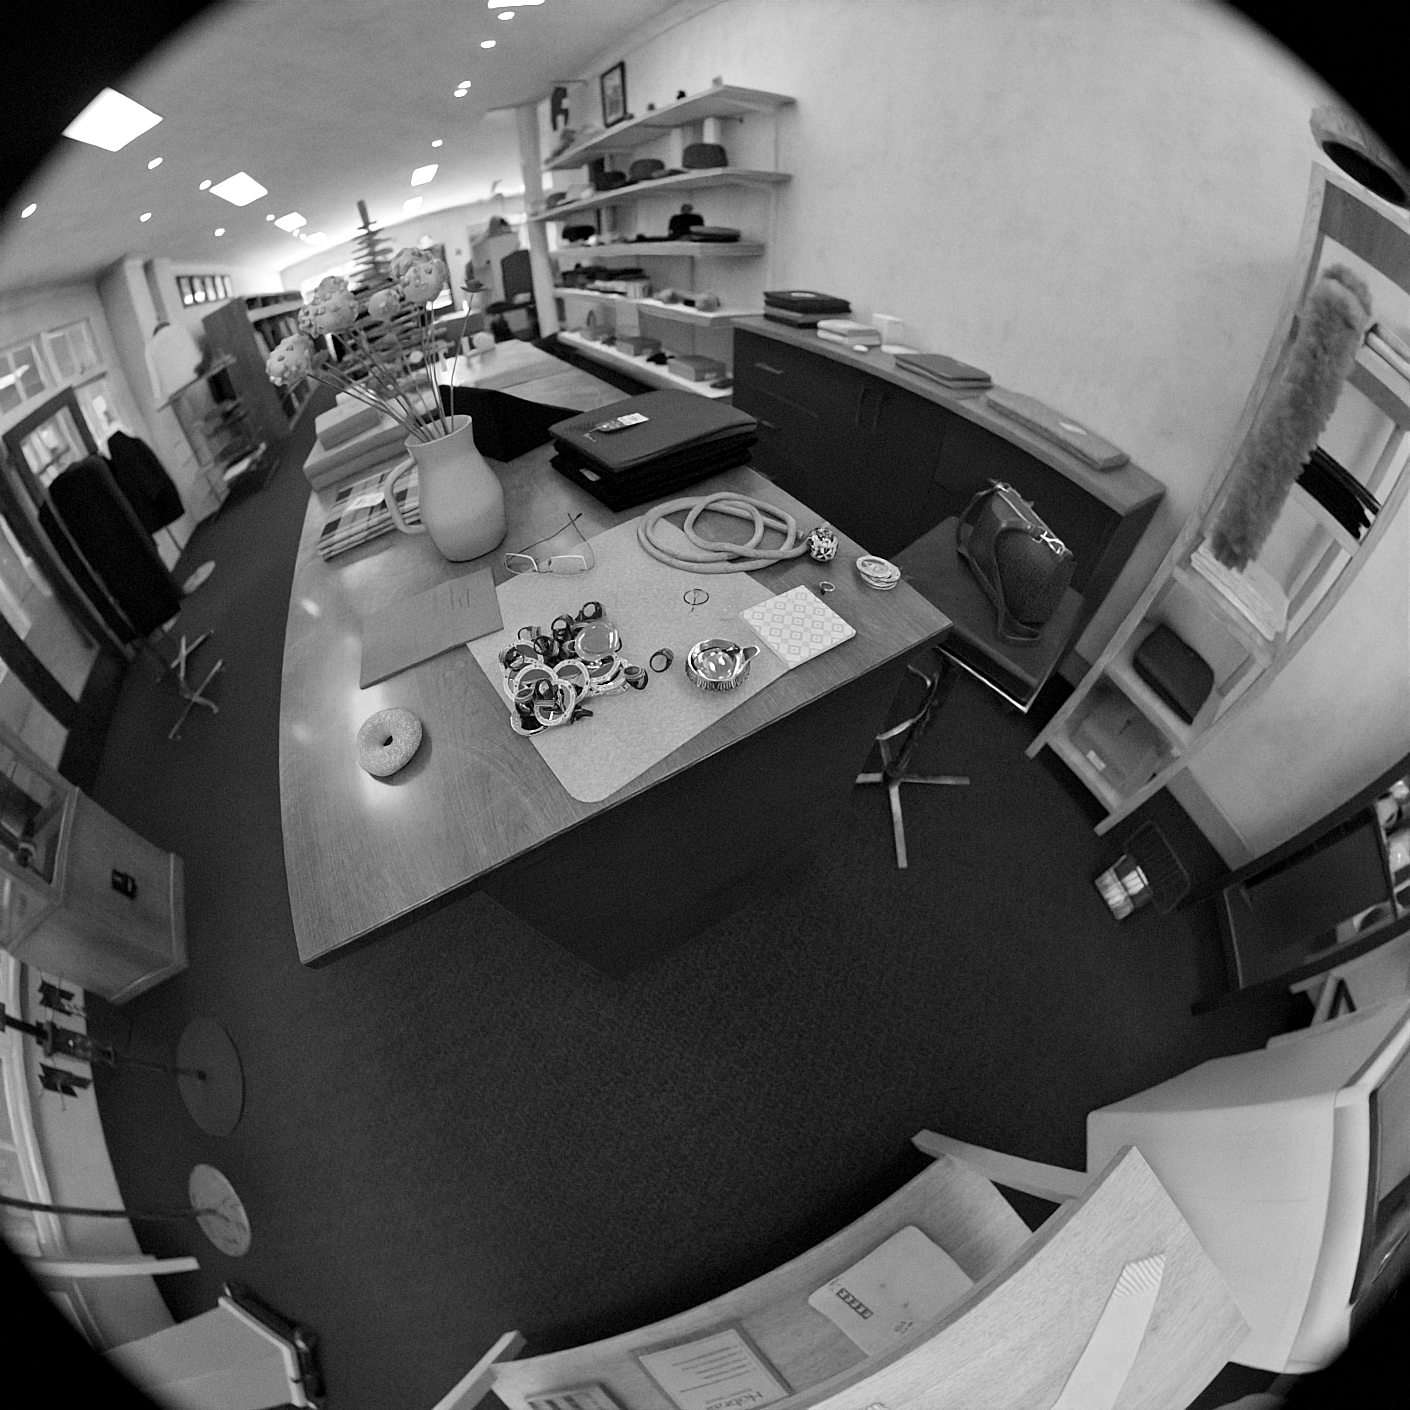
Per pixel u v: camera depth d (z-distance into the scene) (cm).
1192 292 61.2
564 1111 95.4
